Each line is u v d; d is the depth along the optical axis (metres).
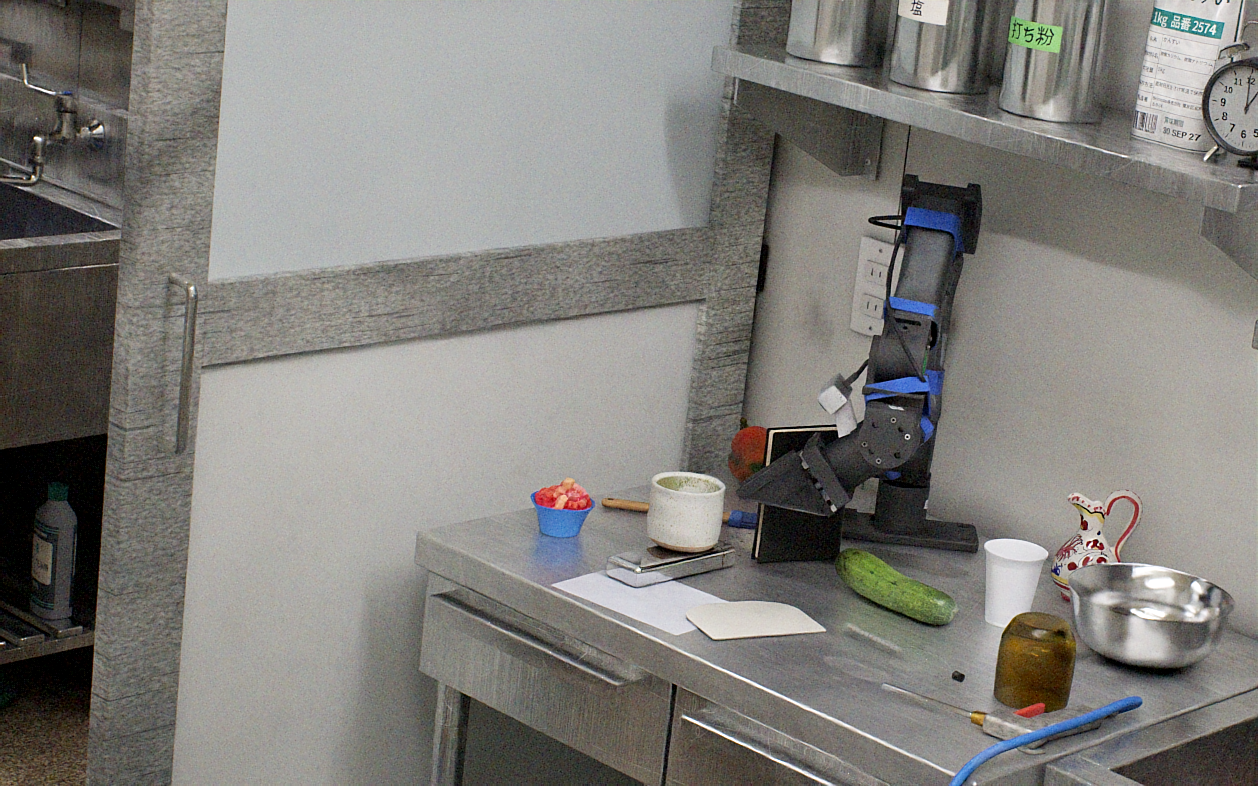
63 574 4.494
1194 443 3.244
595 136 3.380
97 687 3.043
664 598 3.090
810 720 2.836
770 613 3.074
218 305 3.009
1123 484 3.315
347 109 3.089
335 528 3.228
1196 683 3.040
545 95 3.302
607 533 3.277
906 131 3.476
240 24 2.955
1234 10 3.008
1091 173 2.998
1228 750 2.945
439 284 3.236
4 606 4.561
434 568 3.192
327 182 3.094
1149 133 3.065
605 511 3.354
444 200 3.227
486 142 3.252
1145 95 3.064
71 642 4.491
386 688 3.351
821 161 3.468
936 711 2.869
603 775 3.681
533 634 3.089
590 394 3.483
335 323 3.136
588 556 3.192
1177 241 3.231
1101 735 2.862
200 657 3.128
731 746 2.878
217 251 3.007
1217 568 3.241
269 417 3.115
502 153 3.275
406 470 3.287
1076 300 3.333
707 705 2.943
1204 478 3.240
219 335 3.020
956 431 3.472
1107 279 3.300
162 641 3.067
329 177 3.094
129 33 4.500
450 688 3.240
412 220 3.199
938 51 3.201
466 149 3.232
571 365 3.446
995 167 3.391
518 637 3.076
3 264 4.196
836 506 3.125
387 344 3.216
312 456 3.175
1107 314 3.305
